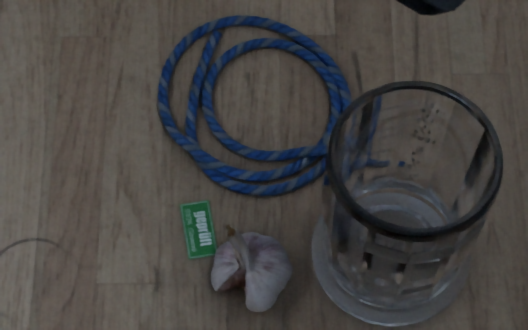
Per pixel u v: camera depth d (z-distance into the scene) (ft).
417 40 3.179
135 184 2.997
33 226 2.948
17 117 3.079
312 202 2.975
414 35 3.186
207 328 2.834
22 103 3.097
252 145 3.044
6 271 2.897
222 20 3.173
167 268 2.900
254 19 3.177
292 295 2.869
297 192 2.987
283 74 3.134
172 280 2.886
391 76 3.131
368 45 3.172
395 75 3.132
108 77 3.131
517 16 3.211
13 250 2.920
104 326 2.836
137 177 3.005
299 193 2.986
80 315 2.848
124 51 3.165
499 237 2.934
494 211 2.964
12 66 3.145
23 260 2.909
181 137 3.003
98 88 3.116
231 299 2.865
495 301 2.862
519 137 3.053
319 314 2.849
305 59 3.136
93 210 2.966
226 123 3.071
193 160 3.026
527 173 3.009
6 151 3.037
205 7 3.224
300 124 3.070
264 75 3.133
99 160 3.026
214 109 3.089
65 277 2.890
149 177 3.005
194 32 3.158
